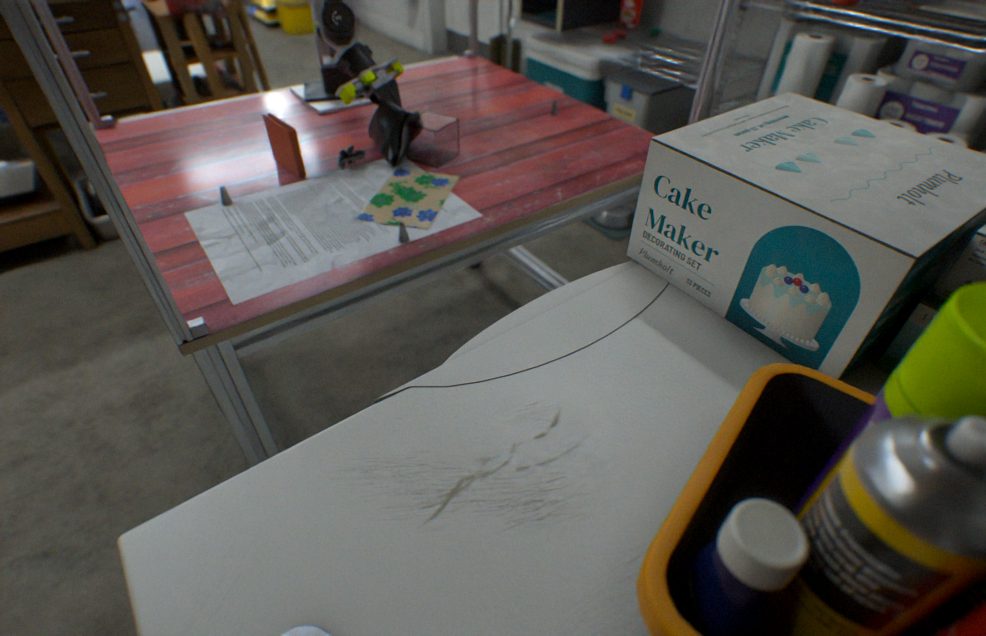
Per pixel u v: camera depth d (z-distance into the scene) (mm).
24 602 1150
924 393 254
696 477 343
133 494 1345
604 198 1055
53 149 2281
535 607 363
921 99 1616
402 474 439
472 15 1554
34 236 2005
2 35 1676
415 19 4228
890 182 509
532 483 435
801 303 510
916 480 209
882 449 224
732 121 621
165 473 1391
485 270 2087
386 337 1792
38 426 1496
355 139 1160
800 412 430
